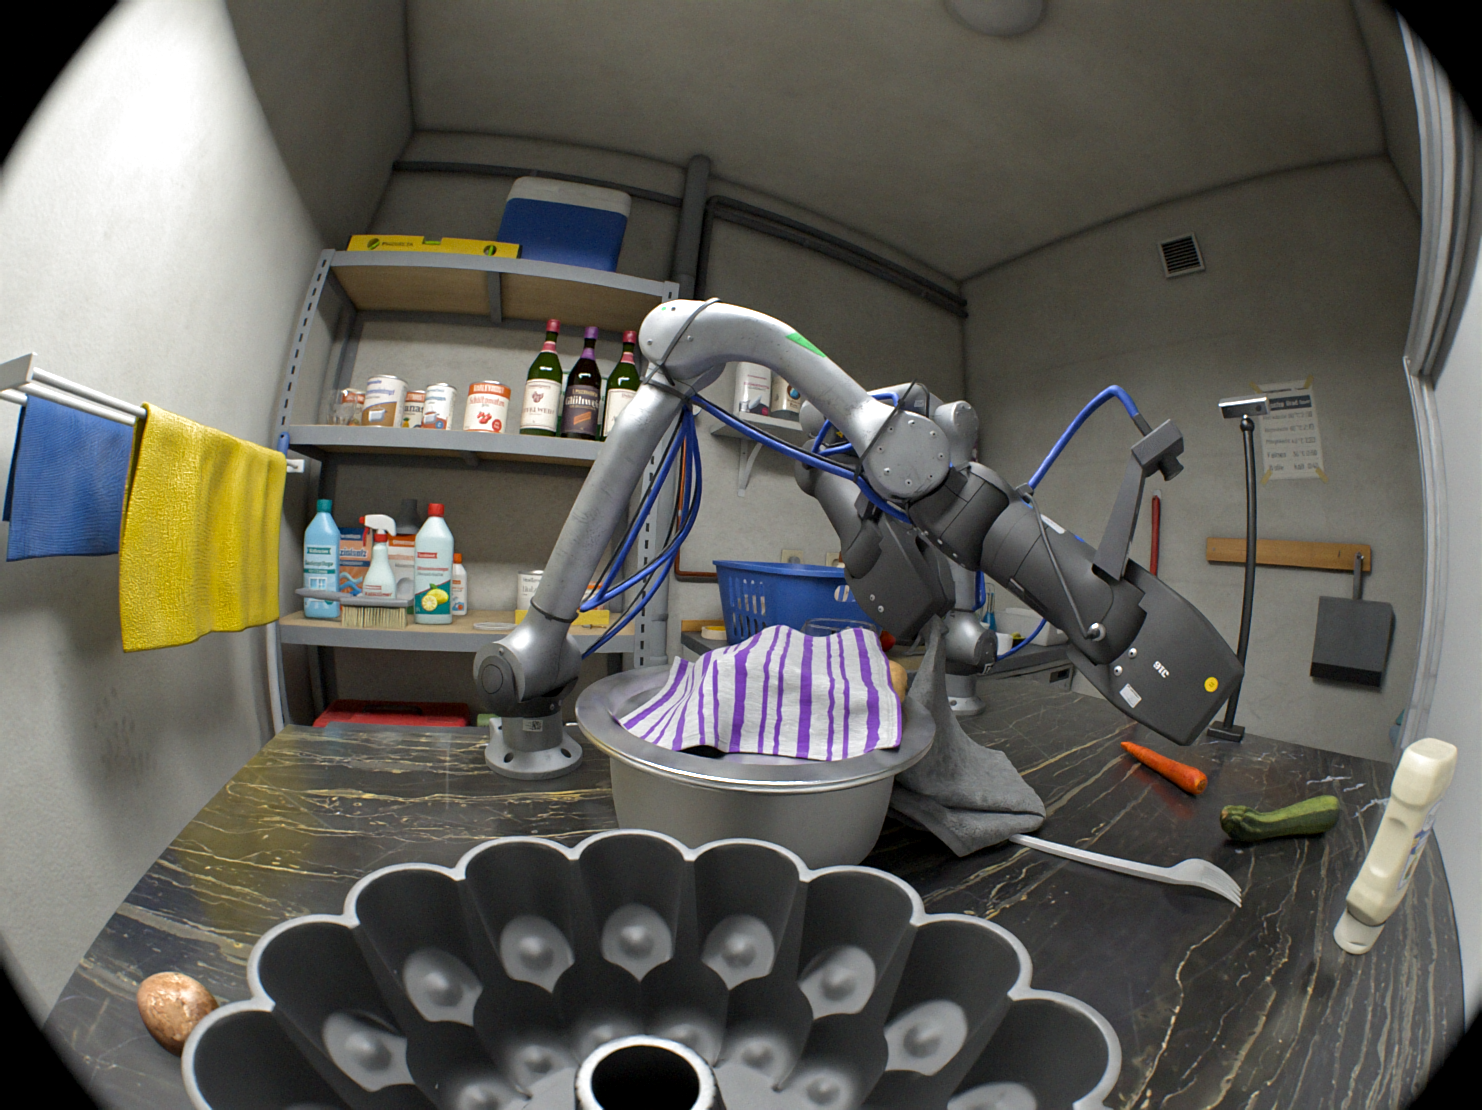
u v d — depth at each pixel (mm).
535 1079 115
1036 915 240
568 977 155
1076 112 789
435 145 967
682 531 570
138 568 222
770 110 1064
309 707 951
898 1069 111
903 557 438
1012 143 1018
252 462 456
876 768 258
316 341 841
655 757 257
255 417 633
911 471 353
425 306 1029
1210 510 1063
